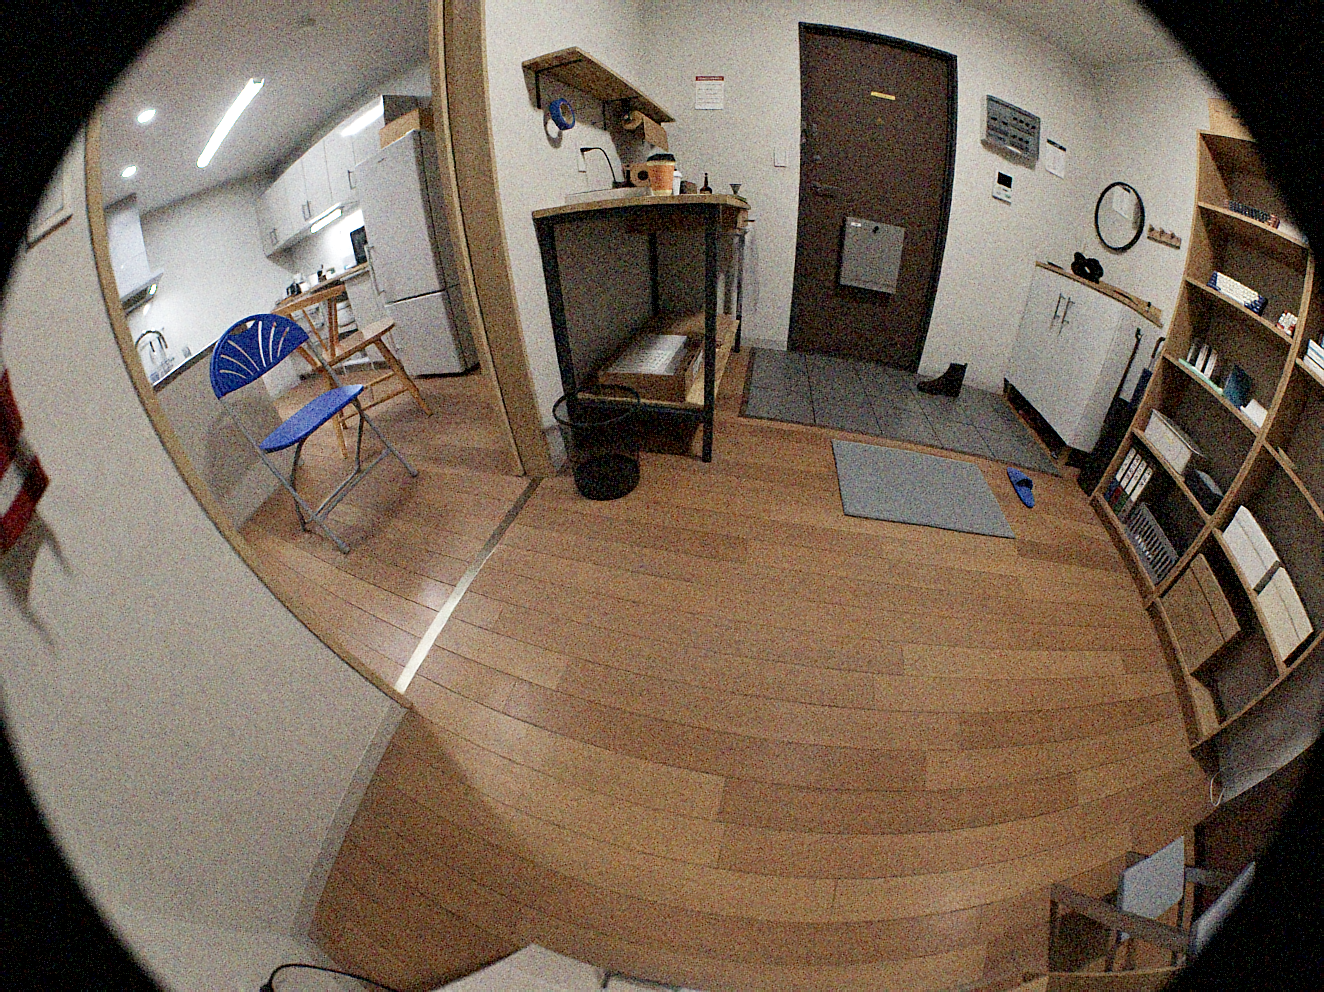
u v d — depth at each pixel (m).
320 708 0.478
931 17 0.533
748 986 0.310
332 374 1.103
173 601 0.227
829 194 1.541
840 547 1.037
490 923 0.391
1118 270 0.817
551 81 0.689
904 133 1.153
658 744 0.682
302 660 0.453
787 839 0.522
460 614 0.913
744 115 1.312
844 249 1.664
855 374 1.937
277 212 1.628
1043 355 1.362
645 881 0.480
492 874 0.468
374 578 0.996
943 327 1.767
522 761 0.649
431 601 0.941
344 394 1.020
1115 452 0.951
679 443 1.443
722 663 0.809
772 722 0.701
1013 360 1.663
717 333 1.692
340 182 1.505
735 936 0.391
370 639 0.839
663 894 0.461
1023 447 1.422
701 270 1.986
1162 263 0.498
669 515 1.161
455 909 0.399
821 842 0.507
